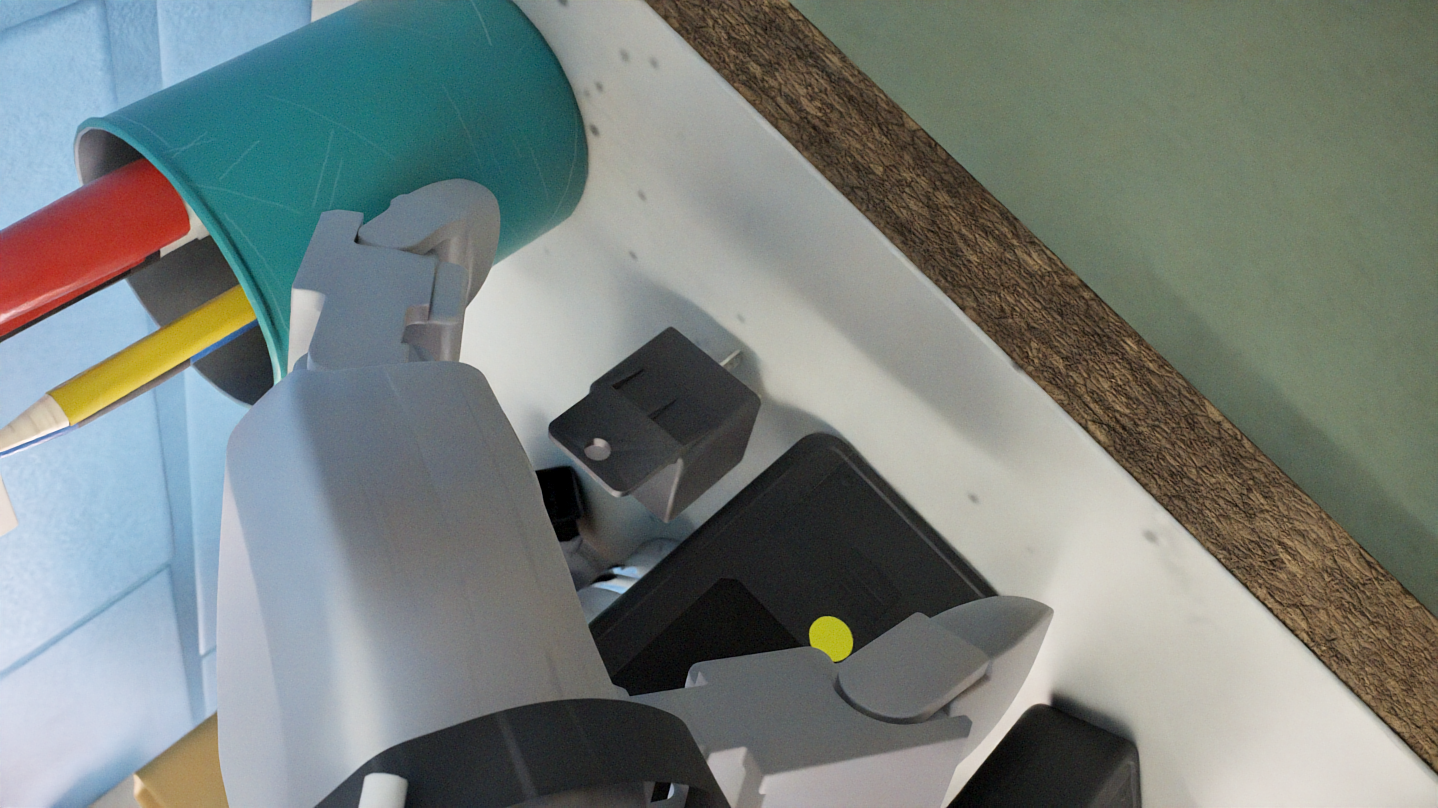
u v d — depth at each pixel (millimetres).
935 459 292
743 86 275
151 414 507
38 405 253
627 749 142
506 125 297
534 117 302
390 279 212
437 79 289
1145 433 262
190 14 345
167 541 620
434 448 168
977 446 280
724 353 326
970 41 319
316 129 272
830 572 292
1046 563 286
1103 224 302
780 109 274
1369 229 331
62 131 344
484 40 298
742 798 176
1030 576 292
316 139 271
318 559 152
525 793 133
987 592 301
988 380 267
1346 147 345
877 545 299
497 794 132
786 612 284
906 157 279
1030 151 307
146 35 341
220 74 279
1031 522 282
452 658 147
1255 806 282
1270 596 252
